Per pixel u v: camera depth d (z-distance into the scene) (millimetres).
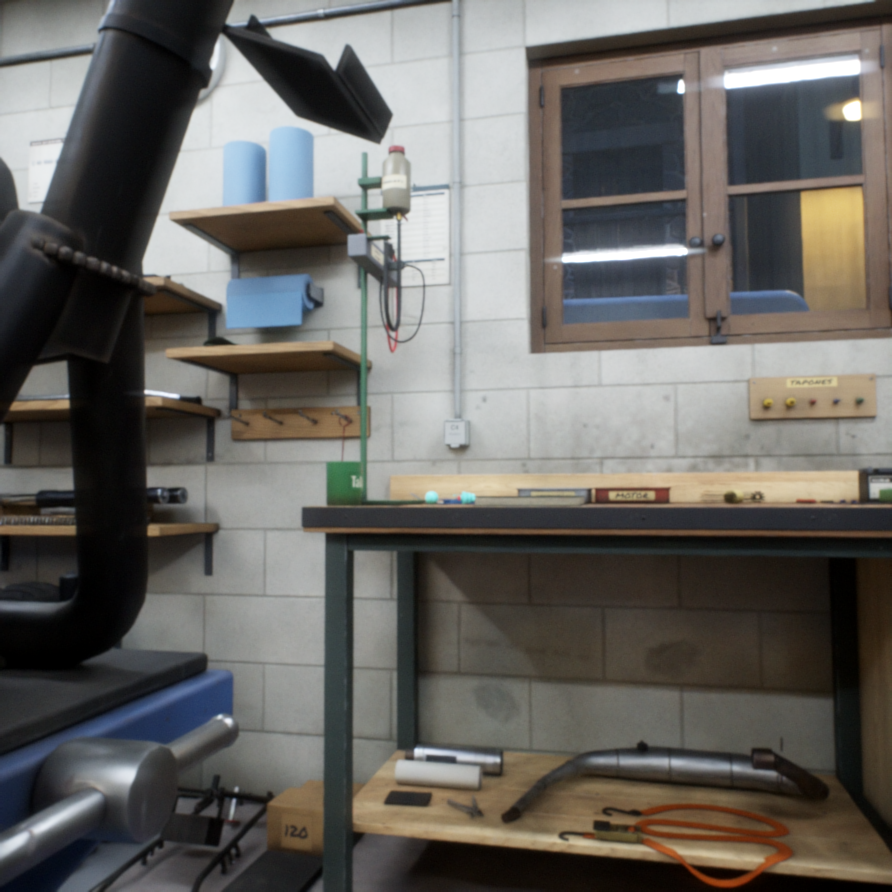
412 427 2300
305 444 2373
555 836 1628
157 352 2504
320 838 1965
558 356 2216
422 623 2260
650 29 2211
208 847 2032
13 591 2092
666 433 2138
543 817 1724
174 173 2528
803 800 1816
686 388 2133
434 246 2312
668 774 1897
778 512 1453
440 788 1897
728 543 1515
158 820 232
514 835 1633
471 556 2239
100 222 233
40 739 247
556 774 1871
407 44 2373
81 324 236
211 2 239
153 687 303
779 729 2032
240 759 2361
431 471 2280
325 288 2387
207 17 240
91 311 237
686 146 2240
